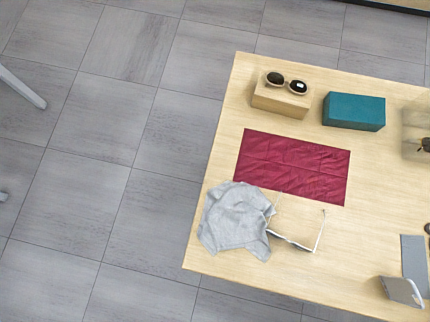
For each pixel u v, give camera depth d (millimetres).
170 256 1753
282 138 989
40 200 1855
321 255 887
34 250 1773
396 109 1012
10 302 1697
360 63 2088
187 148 1934
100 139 1960
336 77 1049
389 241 895
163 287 1707
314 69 1059
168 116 1998
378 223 910
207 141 1945
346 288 861
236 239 897
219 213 908
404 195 932
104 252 1766
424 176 948
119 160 1919
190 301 1685
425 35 2143
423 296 851
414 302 752
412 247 887
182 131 1967
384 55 2103
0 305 1694
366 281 865
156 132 1968
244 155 974
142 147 1941
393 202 926
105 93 2053
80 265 1746
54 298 1699
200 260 888
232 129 1001
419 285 859
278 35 2161
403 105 1016
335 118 942
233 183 943
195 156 1919
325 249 891
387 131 991
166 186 1868
